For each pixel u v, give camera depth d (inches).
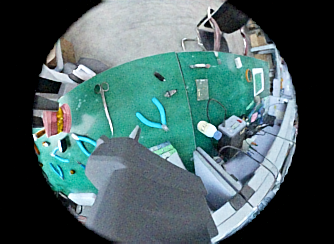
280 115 19.44
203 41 23.26
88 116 8.53
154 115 10.97
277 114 20.99
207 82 11.65
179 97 11.16
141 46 31.88
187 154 14.75
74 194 10.31
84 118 8.41
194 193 2.14
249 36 44.37
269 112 25.31
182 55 9.86
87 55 25.33
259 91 18.47
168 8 26.05
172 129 12.29
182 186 2.02
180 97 11.20
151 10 24.93
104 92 8.43
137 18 25.44
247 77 14.15
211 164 11.41
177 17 29.47
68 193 10.13
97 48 25.90
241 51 47.07
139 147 2.25
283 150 5.69
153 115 10.93
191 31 34.29
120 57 31.06
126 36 28.07
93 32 21.70
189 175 2.78
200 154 14.45
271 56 70.14
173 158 5.26
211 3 26.88
